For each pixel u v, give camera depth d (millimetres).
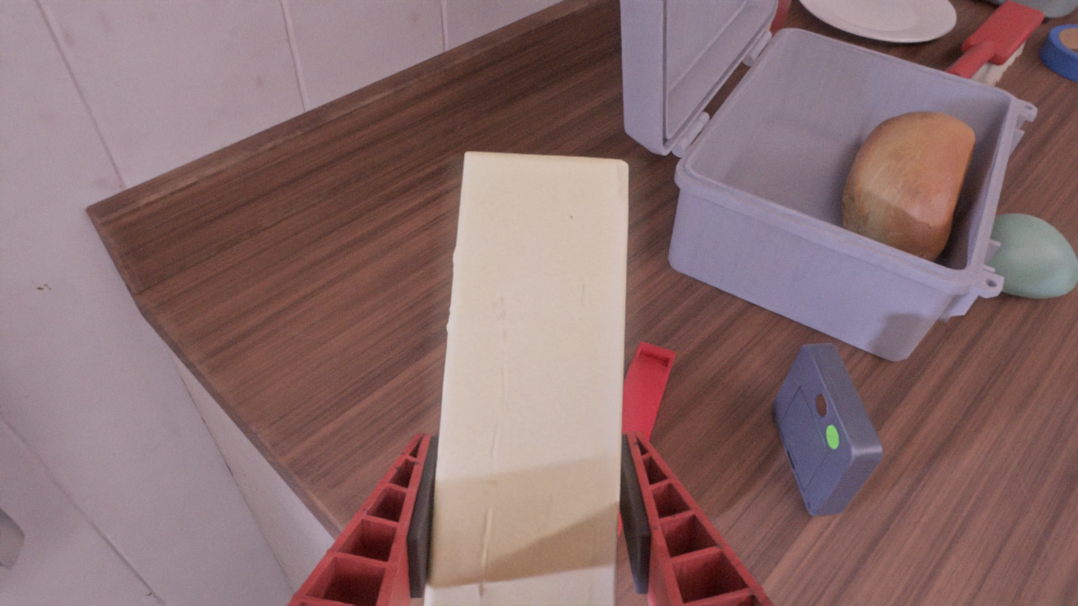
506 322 134
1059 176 685
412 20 599
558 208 139
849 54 639
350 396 476
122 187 496
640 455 138
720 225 515
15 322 493
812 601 403
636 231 599
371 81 603
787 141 687
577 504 126
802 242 489
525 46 682
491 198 139
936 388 508
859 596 407
